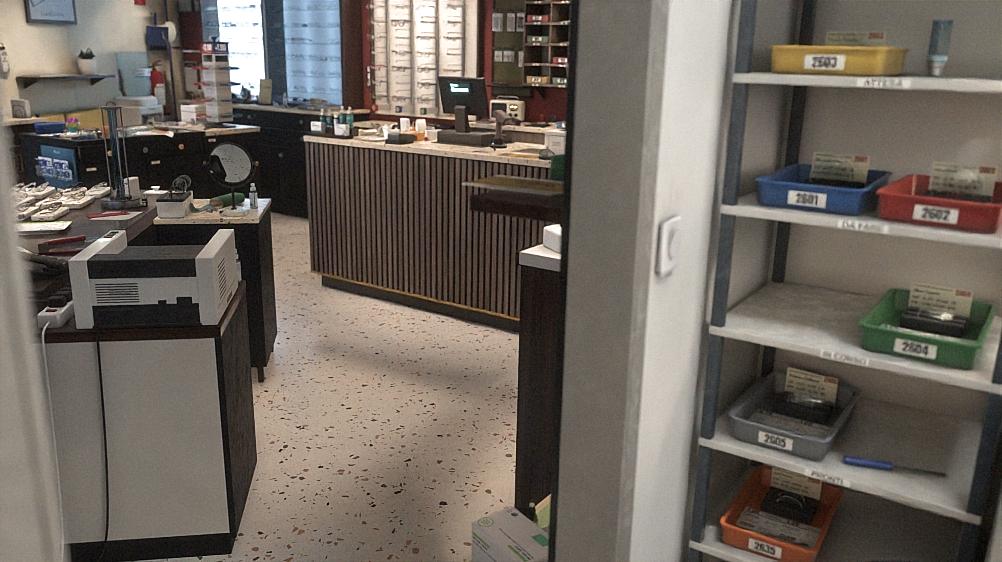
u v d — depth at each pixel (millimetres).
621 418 1240
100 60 7084
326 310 4602
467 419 3283
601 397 1253
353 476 2829
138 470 2261
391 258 4637
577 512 1326
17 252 459
